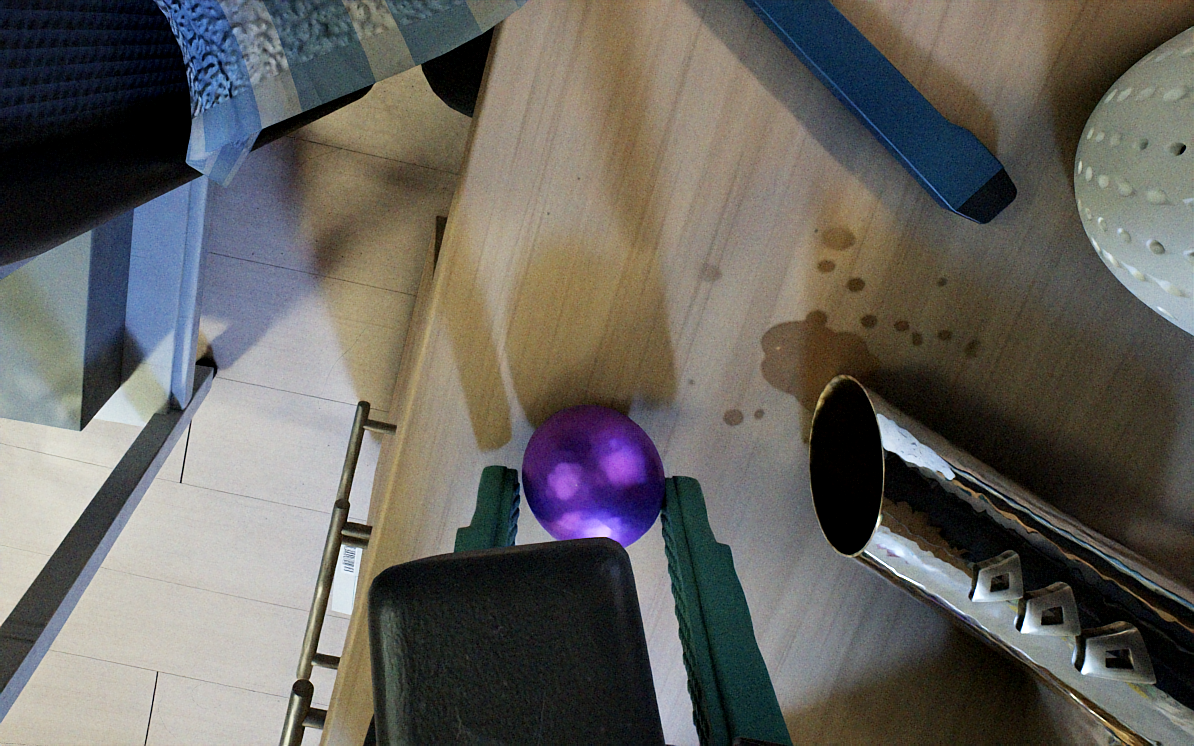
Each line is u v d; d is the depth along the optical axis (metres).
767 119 0.222
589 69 0.219
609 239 0.232
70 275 0.748
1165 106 0.184
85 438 1.078
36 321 0.761
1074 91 0.218
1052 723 0.237
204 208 0.850
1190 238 0.177
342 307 1.023
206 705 1.195
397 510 0.256
